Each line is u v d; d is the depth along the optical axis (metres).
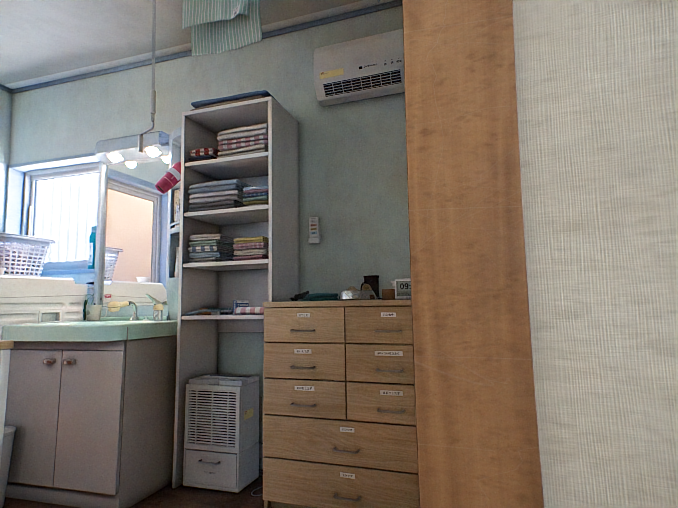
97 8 2.532
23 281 2.507
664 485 0.209
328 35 2.612
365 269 2.400
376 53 2.355
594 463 0.218
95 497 2.070
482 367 0.228
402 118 2.412
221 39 2.035
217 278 2.688
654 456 0.211
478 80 0.243
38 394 2.214
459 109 0.245
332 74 2.429
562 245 0.231
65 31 2.740
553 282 0.231
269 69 2.725
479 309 0.231
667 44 0.225
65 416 2.145
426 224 0.245
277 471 1.978
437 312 0.238
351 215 2.456
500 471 0.221
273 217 2.250
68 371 2.167
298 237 2.533
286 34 2.708
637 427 0.214
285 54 2.697
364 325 1.910
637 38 0.230
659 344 0.214
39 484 2.154
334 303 1.958
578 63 0.237
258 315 2.210
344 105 2.535
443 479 0.230
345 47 2.420
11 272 2.735
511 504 0.218
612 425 0.217
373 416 1.860
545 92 0.241
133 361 2.128
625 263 0.221
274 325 2.053
